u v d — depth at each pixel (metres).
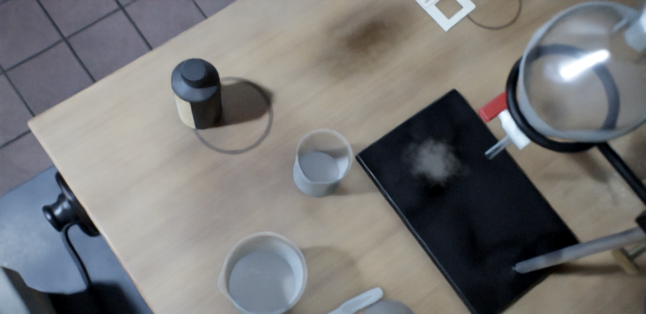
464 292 0.676
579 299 0.698
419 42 0.758
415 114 0.723
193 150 0.701
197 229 0.679
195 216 0.683
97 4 1.682
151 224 0.676
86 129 0.696
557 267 0.705
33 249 0.795
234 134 0.709
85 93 0.706
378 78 0.742
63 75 1.626
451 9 0.773
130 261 0.665
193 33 0.735
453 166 0.710
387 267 0.688
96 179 0.683
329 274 0.680
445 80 0.749
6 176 1.550
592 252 0.545
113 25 1.671
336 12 0.758
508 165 0.717
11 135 1.576
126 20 1.678
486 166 0.714
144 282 0.661
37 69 1.624
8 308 0.615
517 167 0.717
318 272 0.679
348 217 0.697
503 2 0.782
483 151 0.718
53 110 0.698
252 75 0.729
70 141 0.691
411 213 0.693
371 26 0.758
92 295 0.783
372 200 0.705
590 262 0.709
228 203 0.689
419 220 0.691
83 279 0.787
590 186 0.732
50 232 0.802
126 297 0.791
